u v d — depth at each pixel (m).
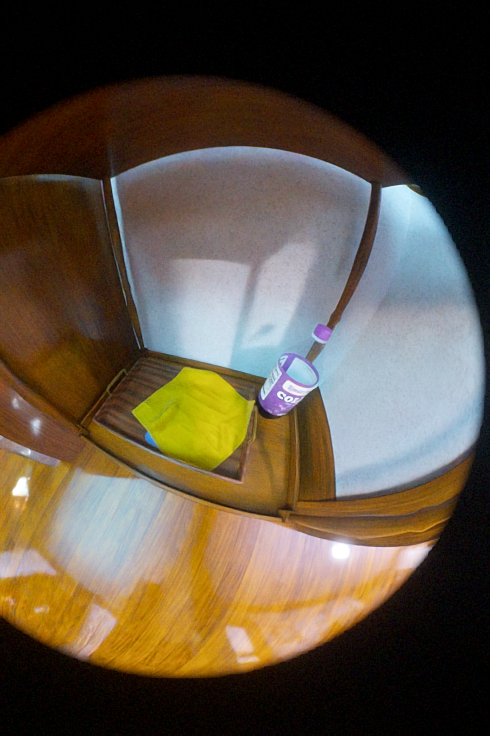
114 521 0.288
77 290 0.301
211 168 0.126
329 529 0.084
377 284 0.132
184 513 0.316
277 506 0.229
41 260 0.179
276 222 0.178
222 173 0.131
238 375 0.509
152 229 0.276
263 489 0.265
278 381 0.286
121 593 0.122
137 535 0.266
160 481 0.295
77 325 0.341
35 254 0.160
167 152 0.091
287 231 0.182
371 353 0.197
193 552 0.233
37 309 0.220
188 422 0.399
